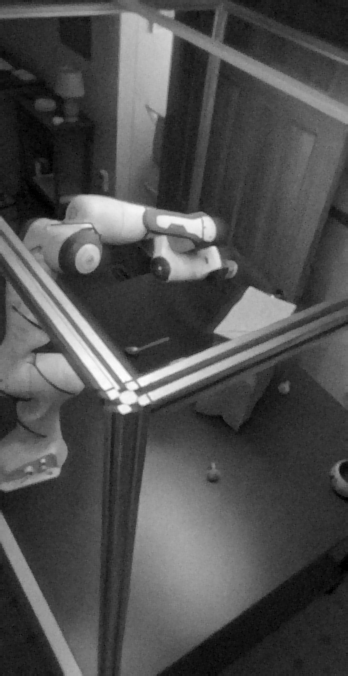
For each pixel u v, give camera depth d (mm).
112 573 670
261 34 1798
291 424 1764
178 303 2146
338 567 2083
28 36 3835
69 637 1238
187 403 508
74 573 1343
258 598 1349
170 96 2446
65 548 1386
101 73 3229
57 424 1466
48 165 3959
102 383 480
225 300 2193
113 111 3265
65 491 1501
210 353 522
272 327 560
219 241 2363
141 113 3324
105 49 3109
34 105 3524
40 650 1971
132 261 3762
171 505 1507
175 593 1335
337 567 2083
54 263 1214
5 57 4051
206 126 1917
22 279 571
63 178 3924
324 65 1608
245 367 540
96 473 1553
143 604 1308
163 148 2624
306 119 1728
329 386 2541
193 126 2296
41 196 4250
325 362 2507
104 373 498
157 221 1359
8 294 1216
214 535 1457
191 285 2239
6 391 1306
